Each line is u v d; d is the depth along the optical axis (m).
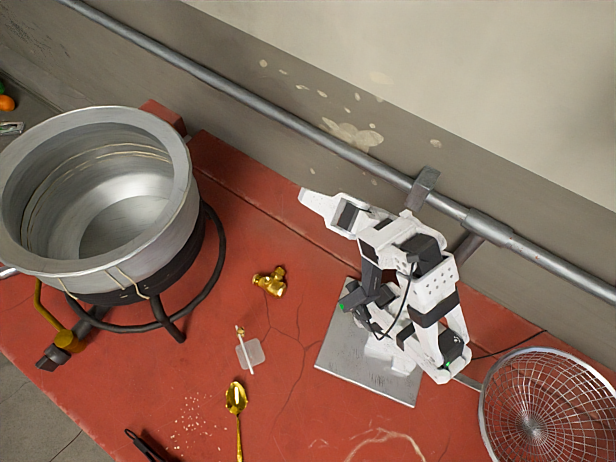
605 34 0.314
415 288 0.377
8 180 0.461
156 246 0.454
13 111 1.313
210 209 0.662
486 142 0.456
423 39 0.408
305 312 0.670
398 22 0.410
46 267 0.403
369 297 0.427
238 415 0.586
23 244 0.494
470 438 0.583
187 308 0.580
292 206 0.771
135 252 0.410
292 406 0.599
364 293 0.424
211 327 0.654
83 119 0.504
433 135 0.495
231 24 0.563
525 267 0.577
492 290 0.670
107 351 0.631
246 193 0.783
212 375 0.618
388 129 0.533
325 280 0.698
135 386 0.607
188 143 0.842
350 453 0.571
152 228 0.430
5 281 0.684
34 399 1.274
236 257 0.716
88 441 1.221
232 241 0.731
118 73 0.911
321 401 0.603
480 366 0.633
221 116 0.776
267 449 0.571
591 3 0.305
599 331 0.585
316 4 0.453
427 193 0.527
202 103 0.782
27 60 1.231
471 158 0.486
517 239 0.508
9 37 1.177
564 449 0.579
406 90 0.468
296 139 0.681
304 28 0.490
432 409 0.601
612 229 0.443
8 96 1.286
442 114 0.463
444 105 0.452
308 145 0.673
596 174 0.406
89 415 0.587
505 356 0.571
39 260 0.410
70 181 0.570
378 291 0.444
